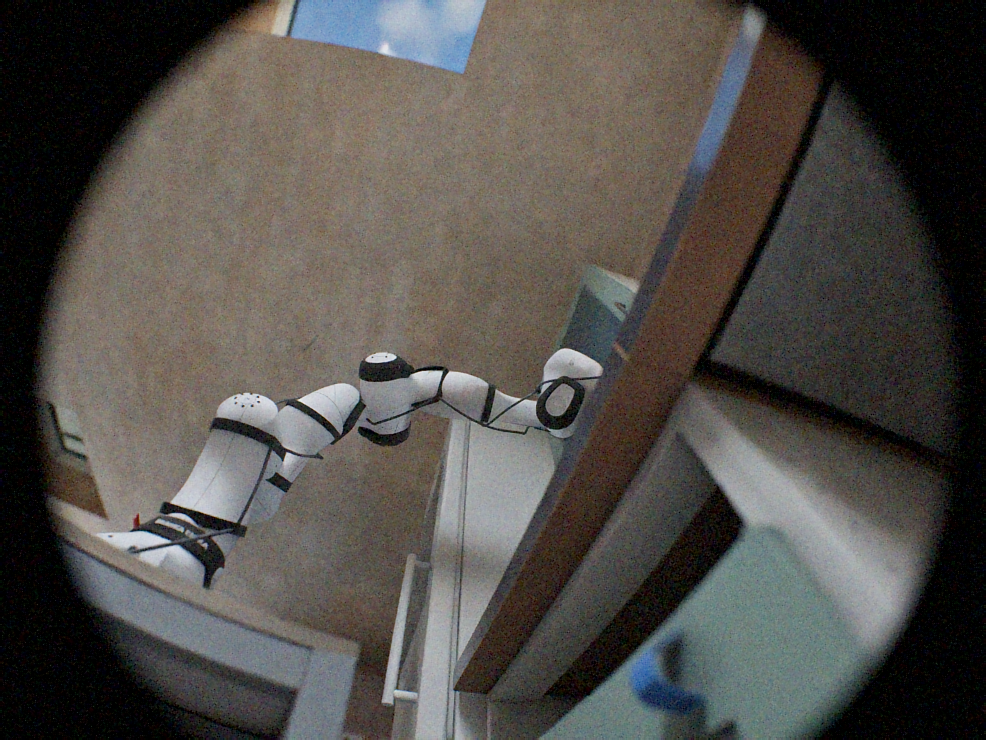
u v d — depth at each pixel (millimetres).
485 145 1487
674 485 347
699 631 202
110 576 227
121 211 1479
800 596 149
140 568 245
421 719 544
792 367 307
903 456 376
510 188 1574
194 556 401
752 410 305
